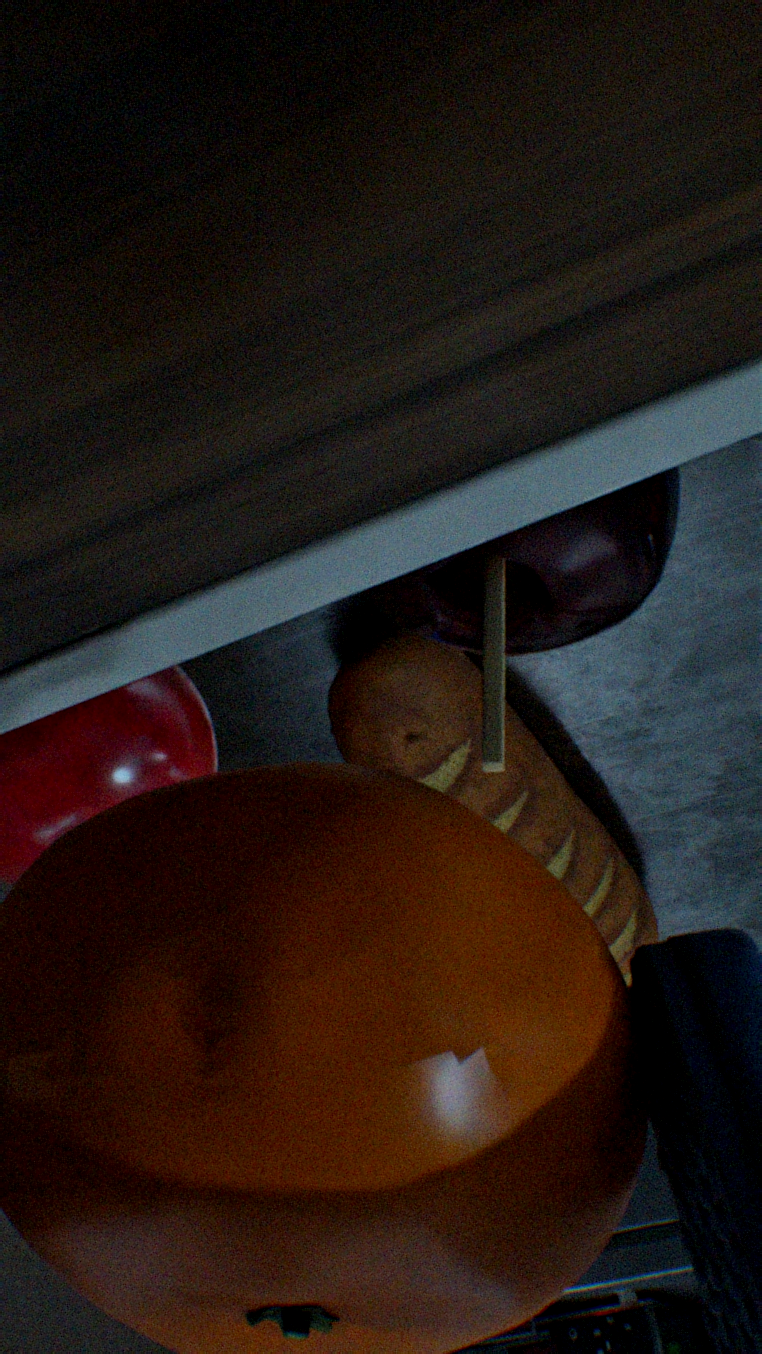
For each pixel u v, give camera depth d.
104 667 0.206
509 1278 0.122
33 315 0.147
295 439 0.167
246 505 0.176
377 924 0.114
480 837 0.127
